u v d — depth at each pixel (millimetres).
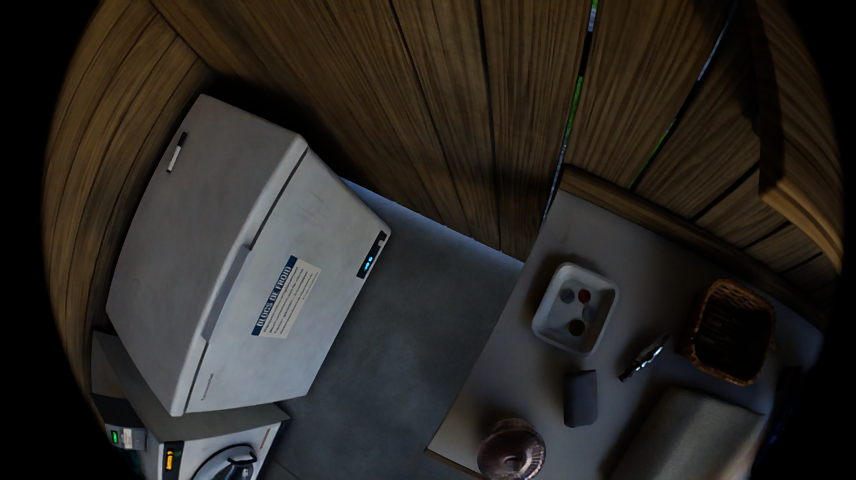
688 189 446
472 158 761
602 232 603
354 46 558
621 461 452
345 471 1307
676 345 516
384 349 1470
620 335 543
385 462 1304
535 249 614
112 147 785
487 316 1450
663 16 243
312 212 1013
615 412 501
